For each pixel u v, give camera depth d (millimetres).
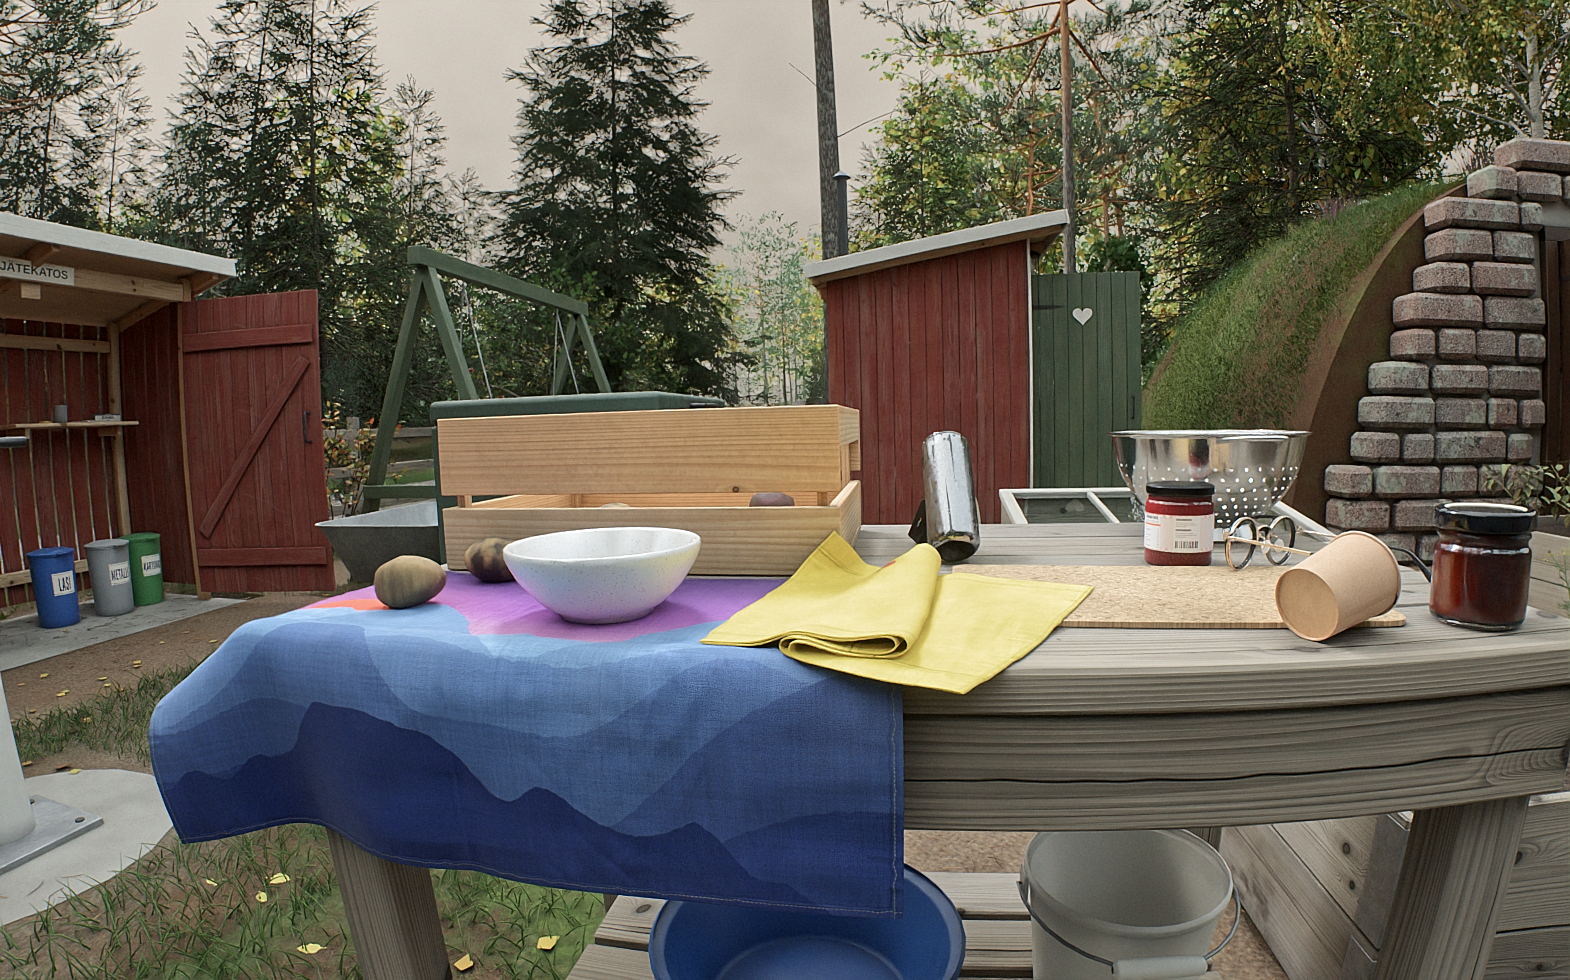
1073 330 5125
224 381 3597
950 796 419
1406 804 377
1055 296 5131
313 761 478
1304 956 934
